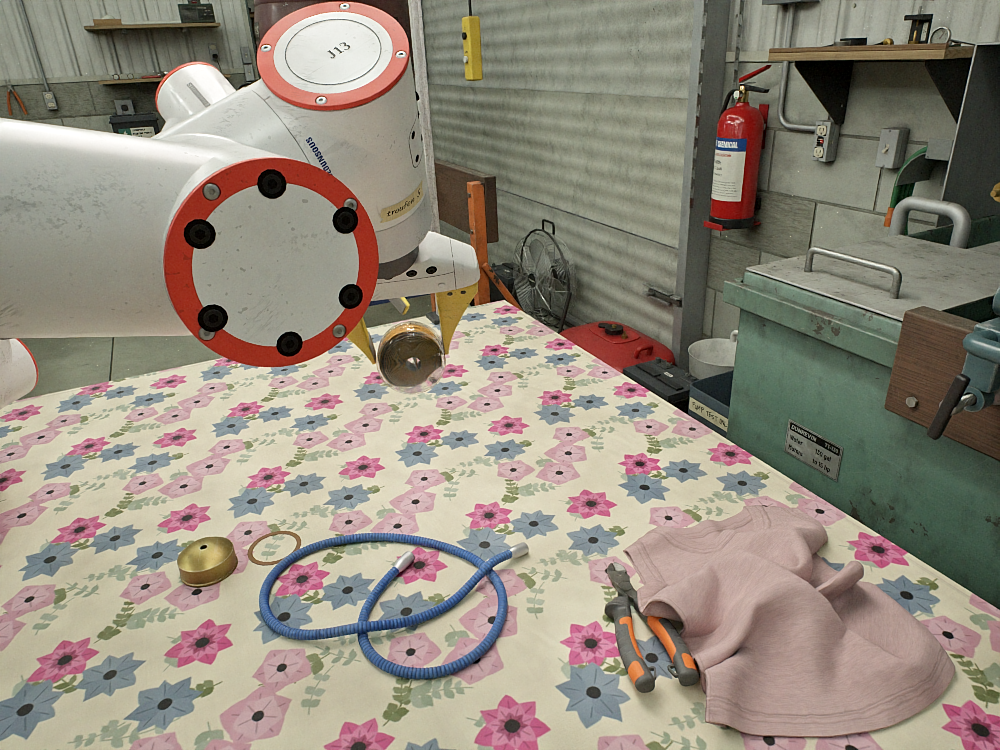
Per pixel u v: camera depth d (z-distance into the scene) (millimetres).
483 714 655
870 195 1989
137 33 4357
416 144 403
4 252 212
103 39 4293
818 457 1135
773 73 2198
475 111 4065
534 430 1138
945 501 949
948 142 1633
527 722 645
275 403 1267
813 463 1147
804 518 879
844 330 1011
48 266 220
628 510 932
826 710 638
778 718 633
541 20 3228
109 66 4355
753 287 1174
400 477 1028
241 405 1266
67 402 1308
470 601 790
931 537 981
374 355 645
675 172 2609
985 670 676
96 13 4231
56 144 226
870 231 2014
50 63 4219
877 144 1935
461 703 667
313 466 1066
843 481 1100
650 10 2552
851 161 2020
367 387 1313
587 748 619
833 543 855
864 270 1150
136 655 739
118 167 232
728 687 628
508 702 666
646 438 1100
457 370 1366
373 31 364
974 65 1272
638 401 1215
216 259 242
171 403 1285
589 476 1010
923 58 1515
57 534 937
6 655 746
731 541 833
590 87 3003
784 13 2114
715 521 894
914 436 969
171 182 240
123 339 3566
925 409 917
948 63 1577
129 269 233
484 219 2062
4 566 881
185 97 697
